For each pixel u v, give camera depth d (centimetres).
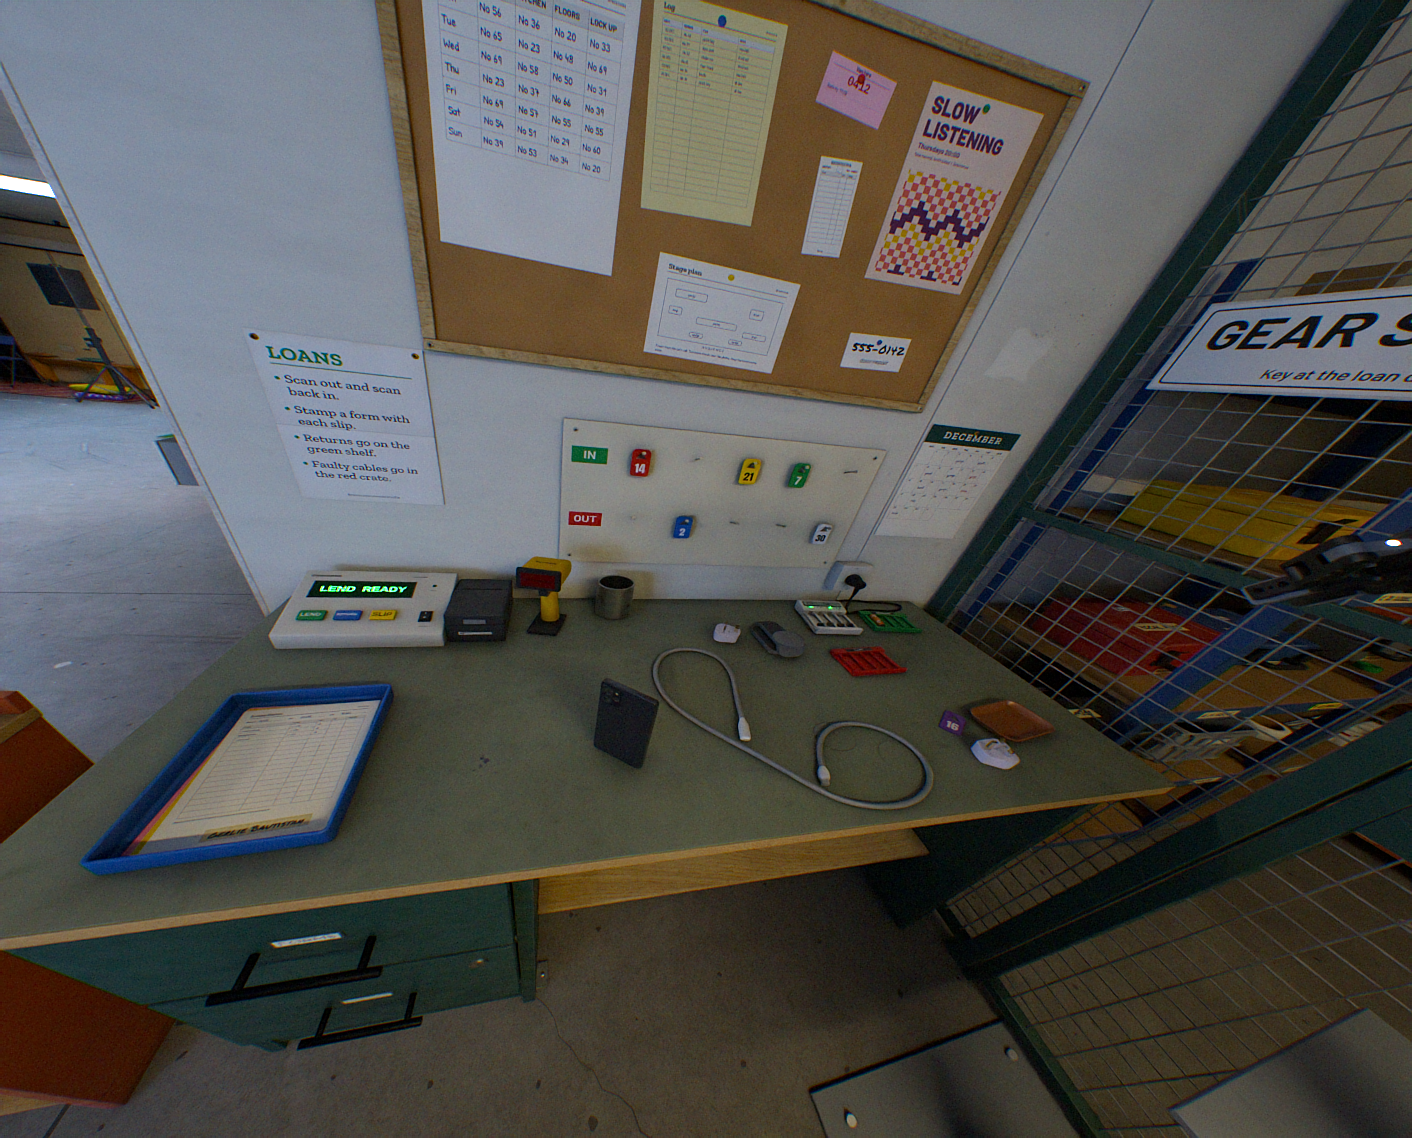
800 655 86.1
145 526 270.8
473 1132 75.4
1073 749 70.3
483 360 65.8
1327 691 98.2
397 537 80.9
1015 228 65.9
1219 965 113.8
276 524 75.6
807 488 88.4
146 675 160.8
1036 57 55.7
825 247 63.4
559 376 68.9
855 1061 89.2
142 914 37.2
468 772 53.4
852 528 98.5
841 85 53.3
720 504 87.2
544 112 50.6
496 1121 76.8
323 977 46.7
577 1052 85.7
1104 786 63.8
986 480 96.2
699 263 62.0
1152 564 75.4
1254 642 70.5
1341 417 103.3
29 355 661.9
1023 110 57.8
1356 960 119.1
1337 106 64.6
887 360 75.1
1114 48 56.4
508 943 60.7
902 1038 93.3
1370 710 104.0
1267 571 69.2
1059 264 71.5
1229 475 108.9
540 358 65.6
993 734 71.4
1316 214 73.6
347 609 73.8
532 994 88.4
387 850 44.2
